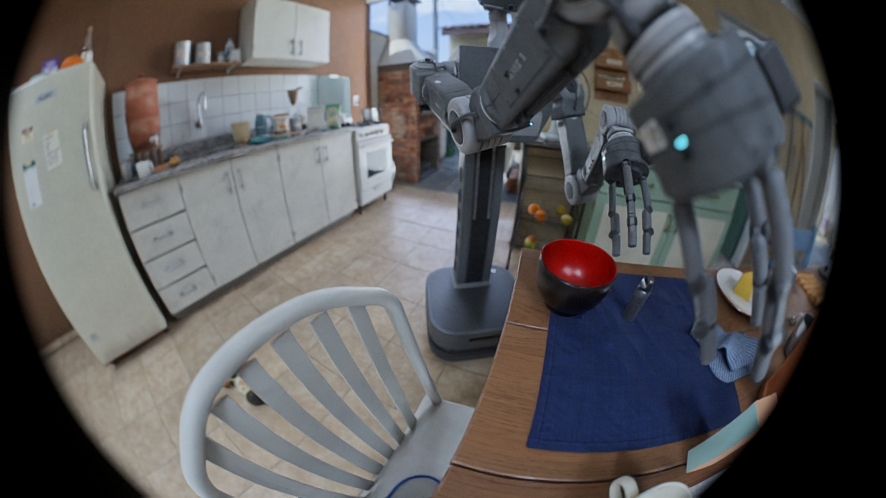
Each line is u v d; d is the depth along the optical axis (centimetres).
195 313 90.8
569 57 14.1
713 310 5.9
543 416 15.0
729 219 62.2
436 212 243.7
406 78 295.8
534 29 15.5
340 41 240.1
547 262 35.2
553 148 119.6
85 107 26.2
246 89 156.8
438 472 23.9
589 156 54.9
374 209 251.4
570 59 14.3
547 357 22.6
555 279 26.6
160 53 82.8
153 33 71.8
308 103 219.8
